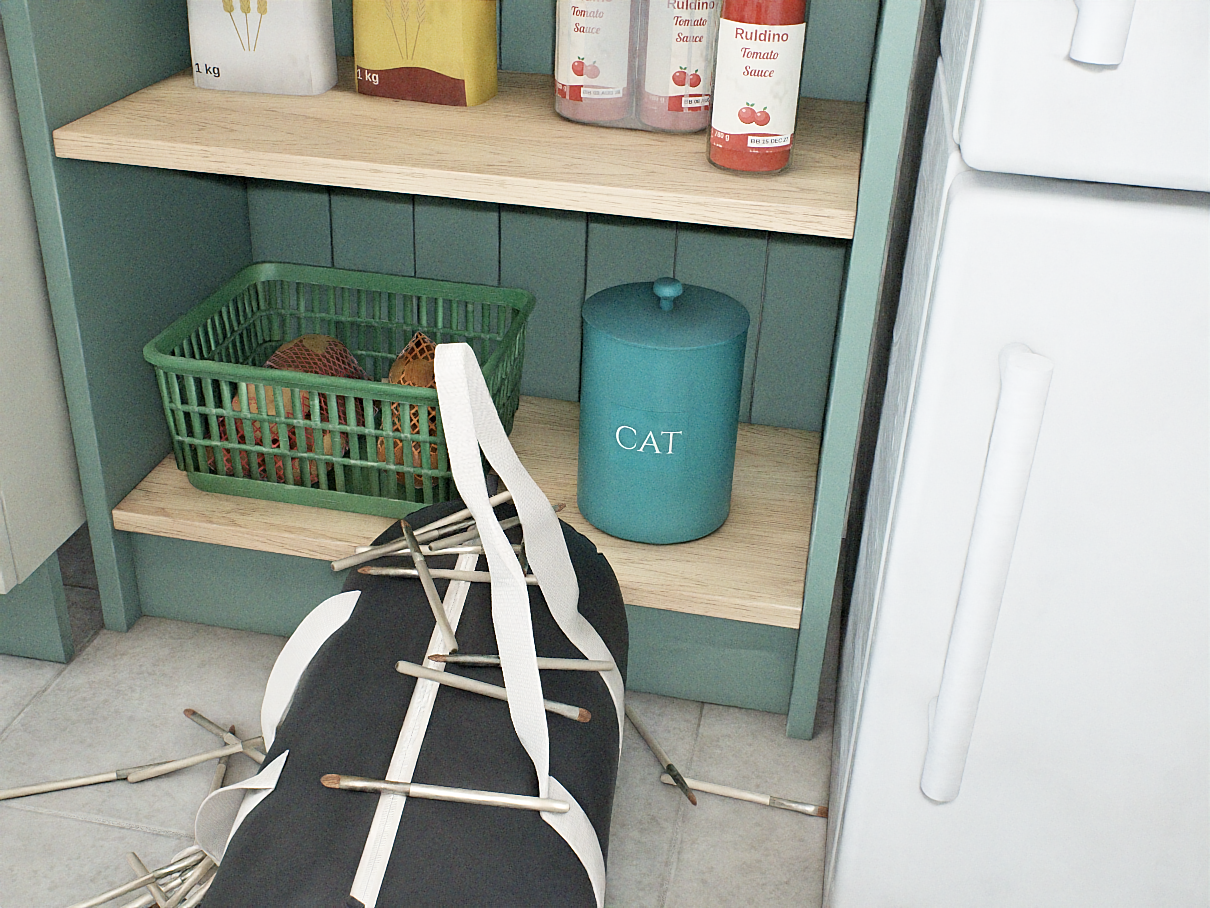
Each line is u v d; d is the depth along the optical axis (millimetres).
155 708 1225
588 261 1420
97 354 1200
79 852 1069
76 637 1312
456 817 795
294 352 1352
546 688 934
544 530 941
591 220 1398
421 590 988
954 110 723
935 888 872
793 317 1406
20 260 1119
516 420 1453
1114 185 679
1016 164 649
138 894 1034
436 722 857
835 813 985
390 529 1110
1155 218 650
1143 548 730
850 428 1070
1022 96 633
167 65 1257
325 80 1230
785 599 1177
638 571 1206
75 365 1183
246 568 1293
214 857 952
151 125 1112
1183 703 771
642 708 1255
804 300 1395
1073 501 725
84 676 1261
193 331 1302
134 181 1225
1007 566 688
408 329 1424
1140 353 680
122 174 1203
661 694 1269
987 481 668
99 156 1088
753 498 1328
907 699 807
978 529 681
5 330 1111
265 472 1324
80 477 1241
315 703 919
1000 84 632
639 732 1225
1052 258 666
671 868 1081
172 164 1079
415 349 1290
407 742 835
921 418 723
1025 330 686
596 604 1063
